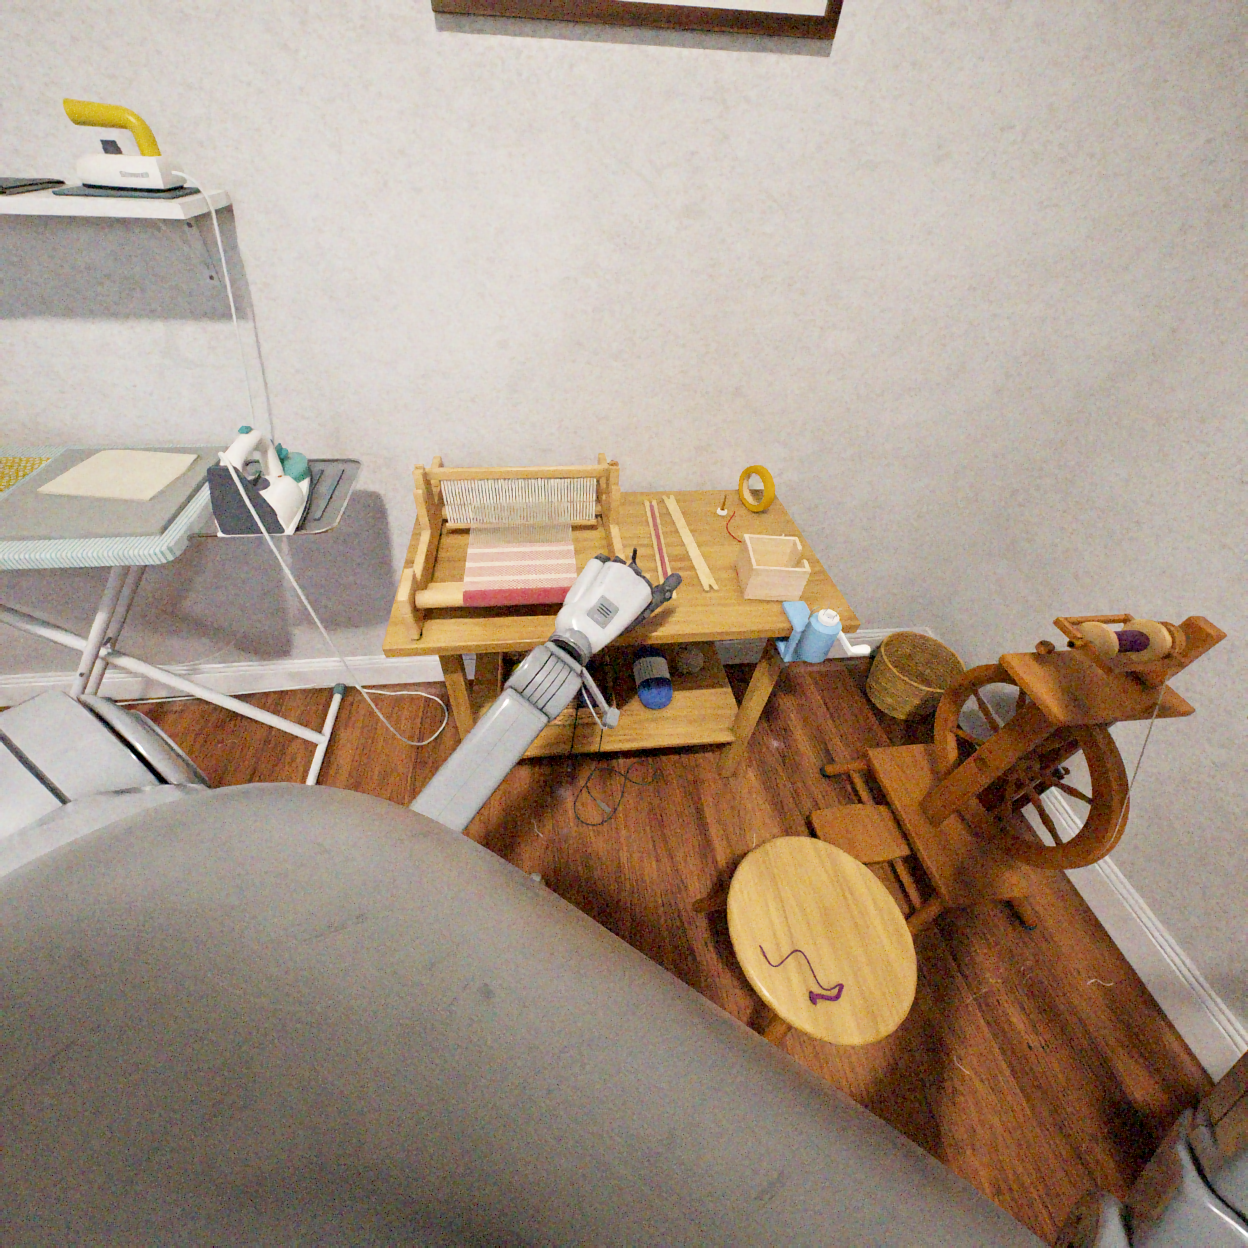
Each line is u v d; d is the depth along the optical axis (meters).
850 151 0.895
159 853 0.110
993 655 1.591
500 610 0.980
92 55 0.733
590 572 0.757
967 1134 1.015
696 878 1.338
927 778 1.379
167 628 1.494
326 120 0.802
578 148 0.856
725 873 1.350
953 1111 1.038
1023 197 0.970
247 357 1.022
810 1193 0.083
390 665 1.685
